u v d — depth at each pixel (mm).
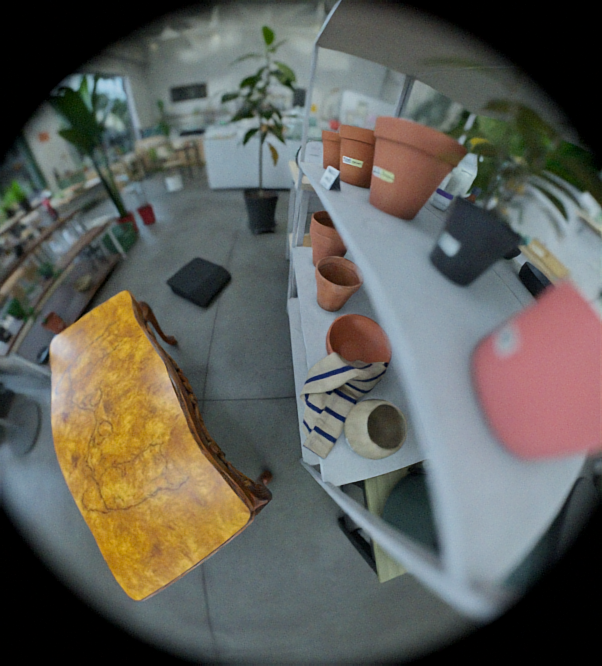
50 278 746
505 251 132
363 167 349
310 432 440
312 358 557
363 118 3462
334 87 3850
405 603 397
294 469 804
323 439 423
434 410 104
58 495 434
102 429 364
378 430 447
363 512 189
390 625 325
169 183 2652
